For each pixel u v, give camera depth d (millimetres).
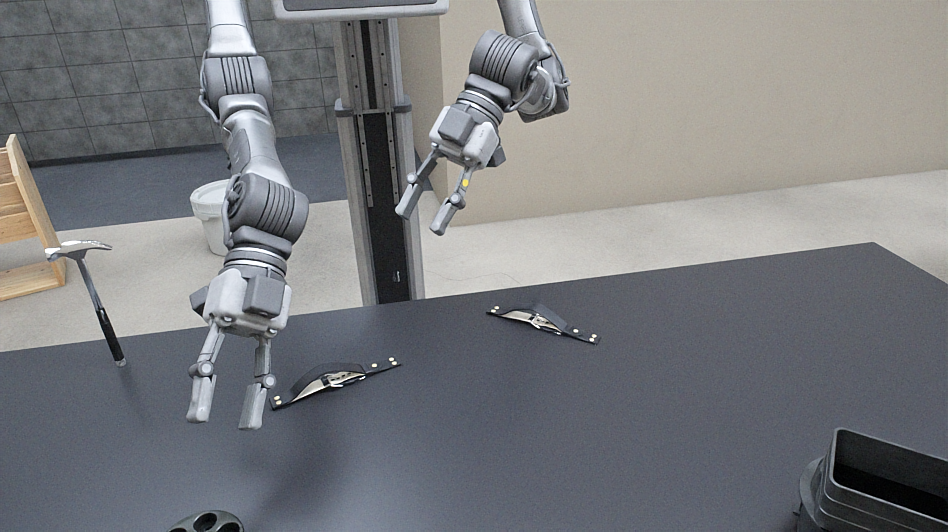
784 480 579
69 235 2935
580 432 645
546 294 895
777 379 709
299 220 643
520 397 697
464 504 567
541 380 722
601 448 623
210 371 555
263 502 576
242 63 832
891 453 463
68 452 641
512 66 717
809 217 2845
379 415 678
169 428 669
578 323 826
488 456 619
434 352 778
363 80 1219
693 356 753
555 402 687
